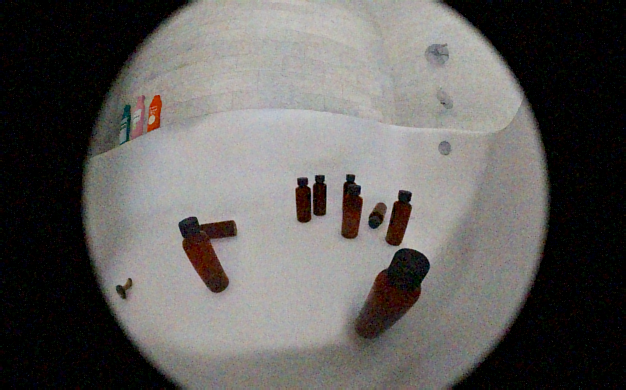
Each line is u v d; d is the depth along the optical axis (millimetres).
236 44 269
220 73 310
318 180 391
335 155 539
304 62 421
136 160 197
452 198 372
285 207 470
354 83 539
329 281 198
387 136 587
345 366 67
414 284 64
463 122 321
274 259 246
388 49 497
